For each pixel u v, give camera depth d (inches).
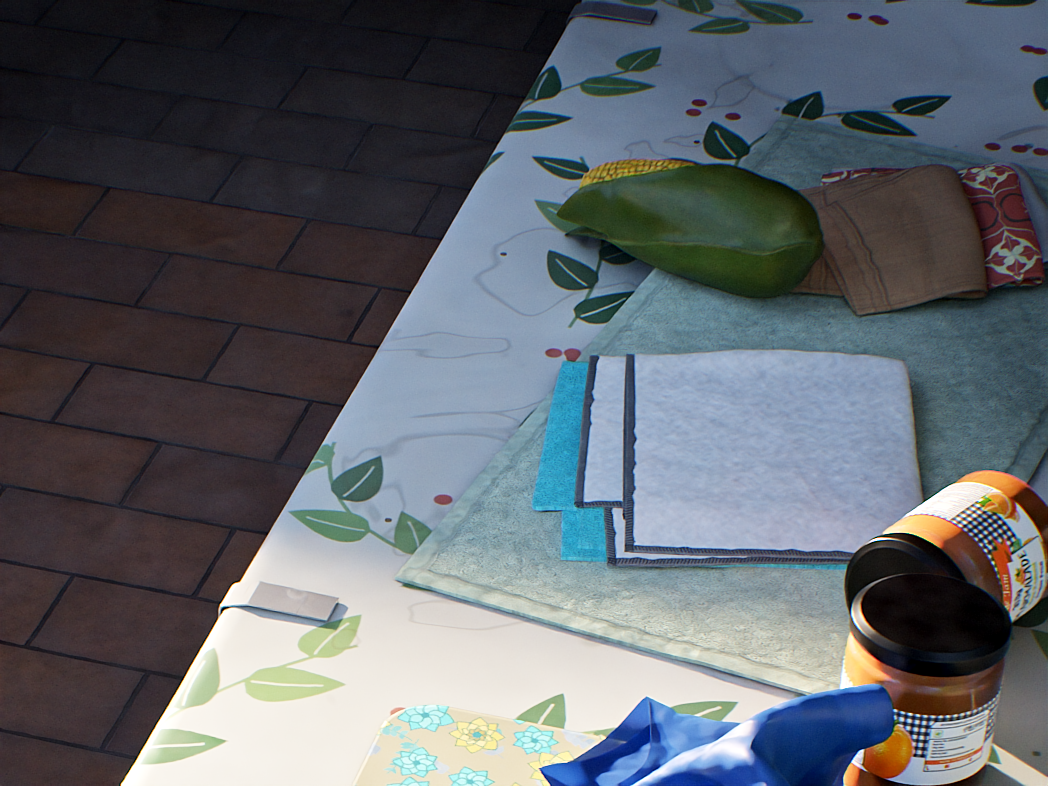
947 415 58.47
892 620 48.10
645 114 68.41
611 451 56.78
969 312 61.46
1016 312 61.46
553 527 55.53
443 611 53.73
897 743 48.40
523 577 54.38
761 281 60.55
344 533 55.60
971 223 62.25
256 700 51.74
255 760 50.48
